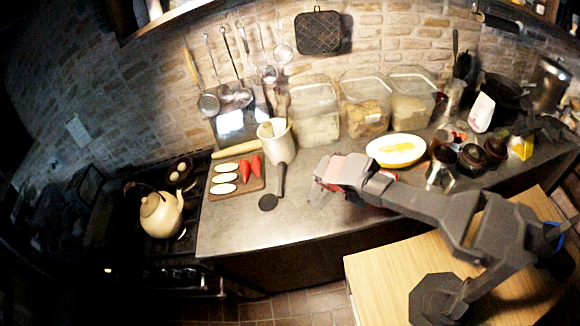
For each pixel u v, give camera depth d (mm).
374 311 496
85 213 641
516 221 196
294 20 595
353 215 657
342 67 854
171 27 502
